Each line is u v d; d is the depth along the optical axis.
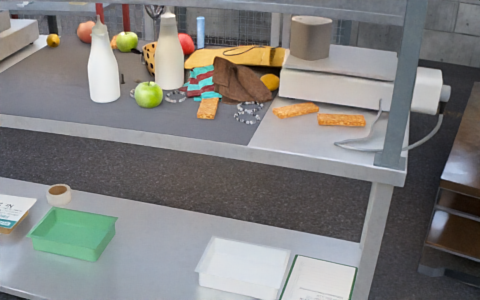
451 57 4.215
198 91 1.563
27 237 2.309
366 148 1.299
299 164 1.308
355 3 1.060
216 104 1.505
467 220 2.263
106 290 2.017
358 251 2.091
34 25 2.084
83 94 1.660
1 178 2.717
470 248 2.114
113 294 1.998
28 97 1.675
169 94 1.602
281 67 1.675
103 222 2.281
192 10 4.930
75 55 1.964
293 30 1.490
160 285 2.018
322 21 1.455
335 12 1.087
